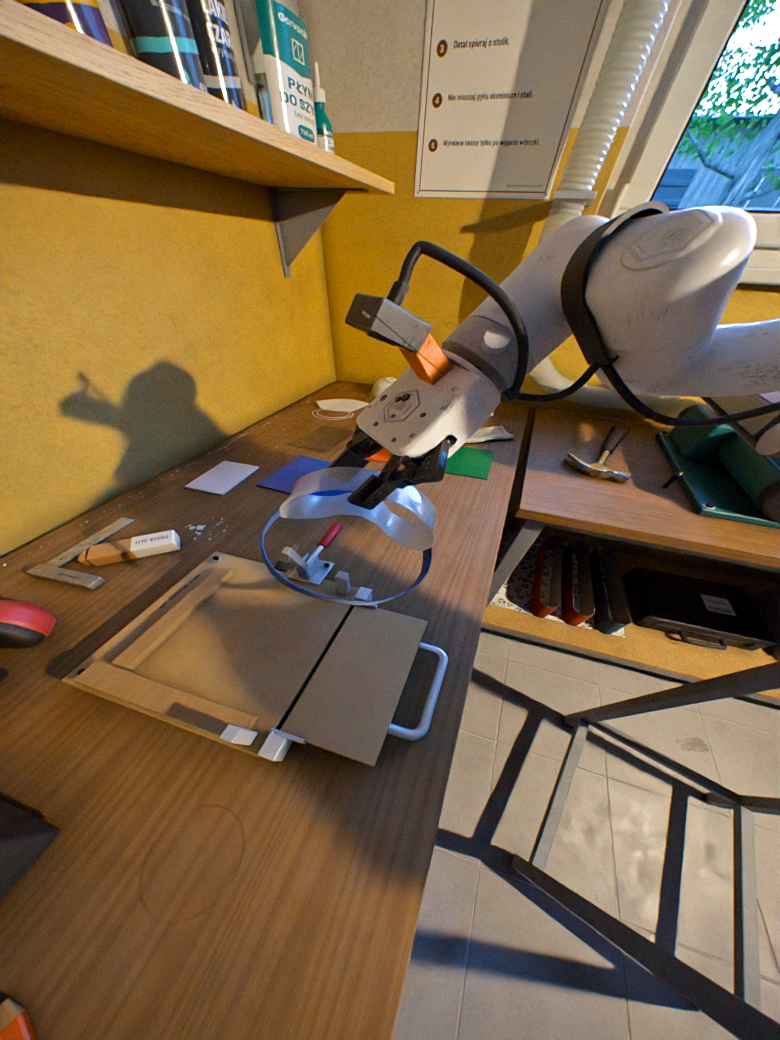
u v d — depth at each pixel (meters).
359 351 1.092
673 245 0.171
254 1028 0.194
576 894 0.548
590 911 0.503
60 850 0.247
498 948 0.694
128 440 0.594
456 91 0.631
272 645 0.359
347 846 0.255
